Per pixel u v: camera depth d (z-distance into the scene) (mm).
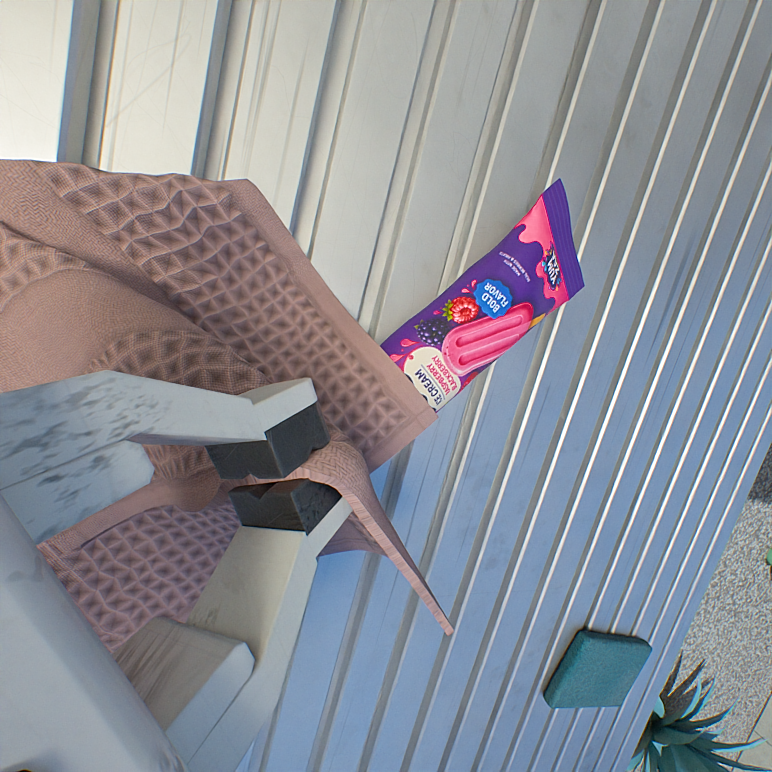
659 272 218
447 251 161
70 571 127
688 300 233
